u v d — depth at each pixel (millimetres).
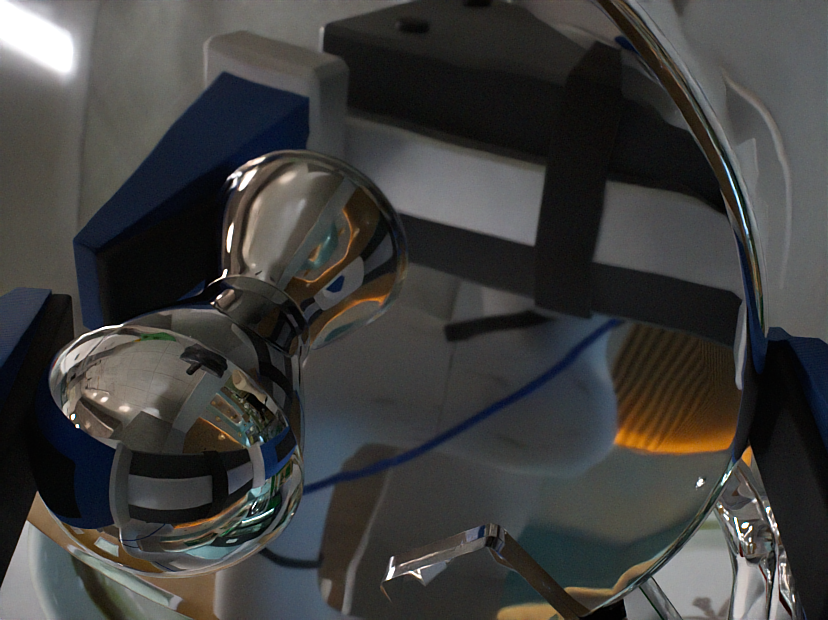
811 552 131
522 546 157
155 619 357
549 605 159
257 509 126
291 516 131
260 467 125
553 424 146
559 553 156
